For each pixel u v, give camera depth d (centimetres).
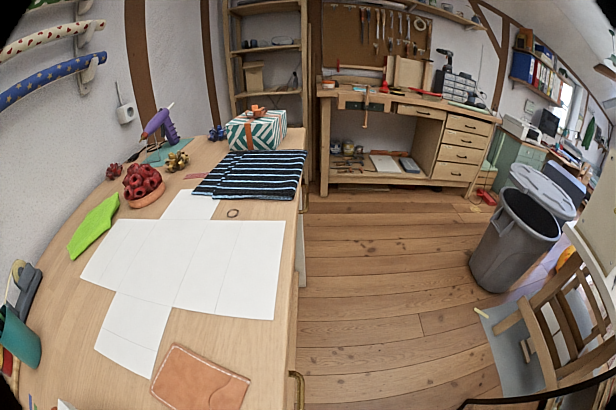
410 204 176.3
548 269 105.9
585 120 127.3
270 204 35.5
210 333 18.6
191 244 28.2
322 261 131.7
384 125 192.0
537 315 77.4
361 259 132.3
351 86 151.6
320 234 149.9
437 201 180.1
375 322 99.4
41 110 17.2
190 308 20.5
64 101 24.8
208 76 113.3
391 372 77.8
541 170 206.7
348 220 161.0
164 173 46.1
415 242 142.1
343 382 76.1
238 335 18.8
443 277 117.6
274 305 21.7
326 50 146.9
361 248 139.5
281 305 21.8
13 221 12.4
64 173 30.8
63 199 31.1
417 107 130.9
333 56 150.3
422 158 178.6
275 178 40.1
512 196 100.5
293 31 137.3
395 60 135.0
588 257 29.9
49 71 12.9
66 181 31.9
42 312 12.2
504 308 92.1
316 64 156.8
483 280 103.9
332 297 112.2
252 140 51.4
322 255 135.4
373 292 113.6
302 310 106.1
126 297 20.0
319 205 175.2
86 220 29.6
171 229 30.5
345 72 161.1
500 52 122.6
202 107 113.6
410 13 118.0
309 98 165.5
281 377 15.7
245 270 25.2
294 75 148.1
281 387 15.0
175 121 88.1
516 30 97.6
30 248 17.9
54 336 10.8
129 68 48.3
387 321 99.2
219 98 135.9
